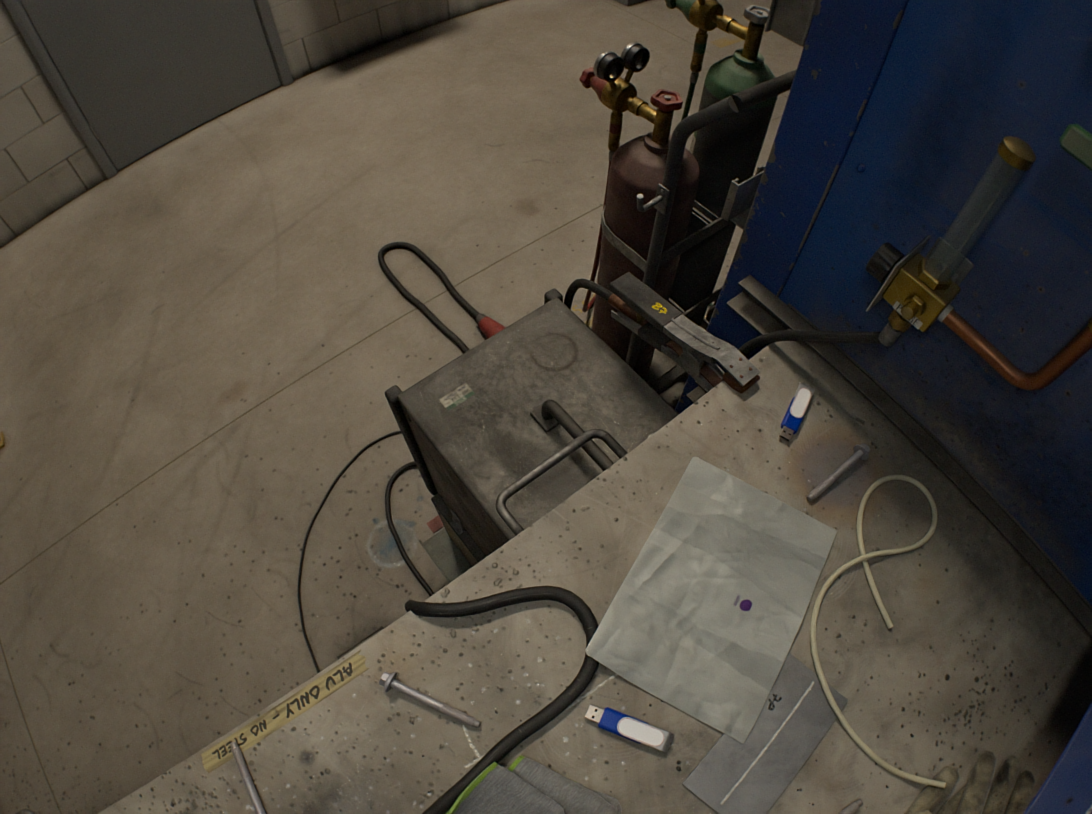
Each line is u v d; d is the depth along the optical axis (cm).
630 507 56.0
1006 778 38.3
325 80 256.6
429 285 188.3
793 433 58.9
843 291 58.3
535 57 259.3
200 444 162.1
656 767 44.4
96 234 211.1
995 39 30.9
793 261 61.6
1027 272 39.2
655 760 44.7
